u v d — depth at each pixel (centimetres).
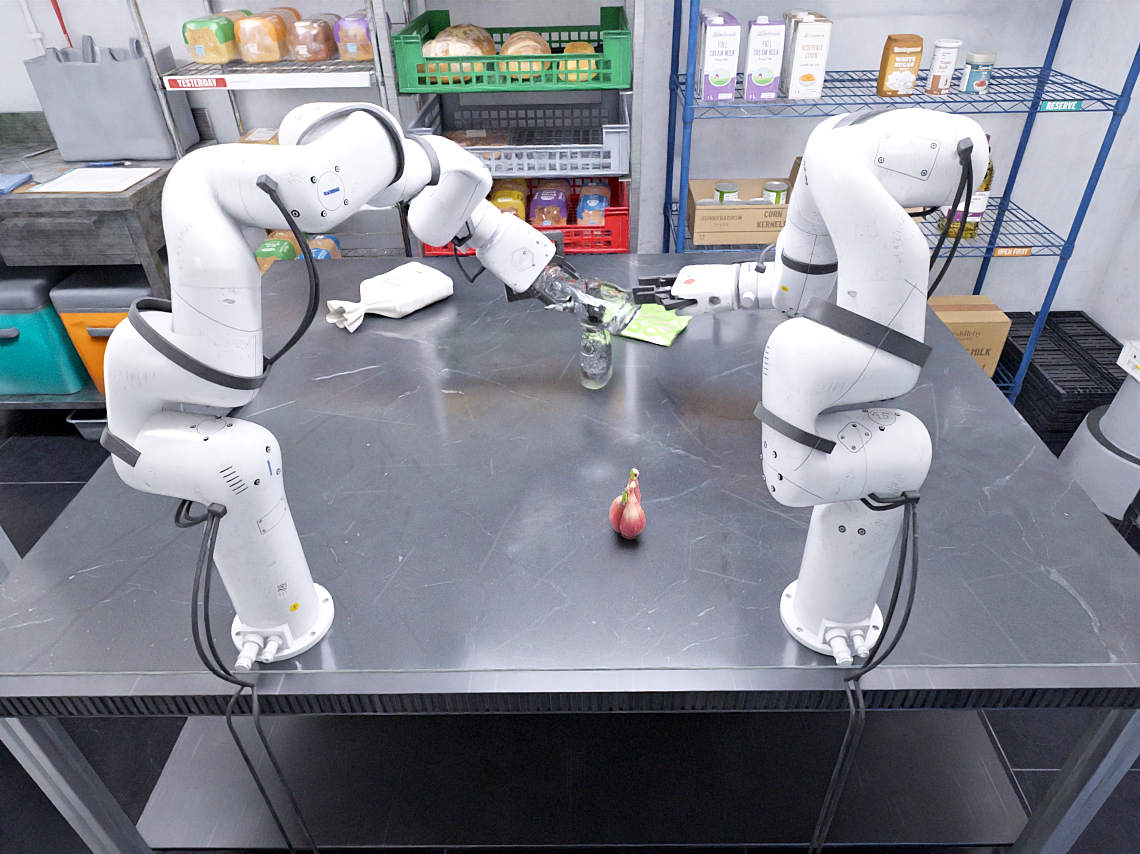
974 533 108.4
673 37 234.1
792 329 73.7
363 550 108.1
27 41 241.5
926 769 137.6
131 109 226.4
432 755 141.7
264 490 81.3
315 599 95.9
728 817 131.1
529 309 169.7
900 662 90.7
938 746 141.2
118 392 78.2
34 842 153.0
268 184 71.9
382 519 113.4
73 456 259.8
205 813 133.5
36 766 106.5
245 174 74.6
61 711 92.0
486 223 118.2
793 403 73.5
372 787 136.8
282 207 73.1
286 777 138.7
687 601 99.1
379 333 161.8
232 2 234.5
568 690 88.8
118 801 159.6
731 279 119.2
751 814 131.5
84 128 230.3
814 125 254.1
